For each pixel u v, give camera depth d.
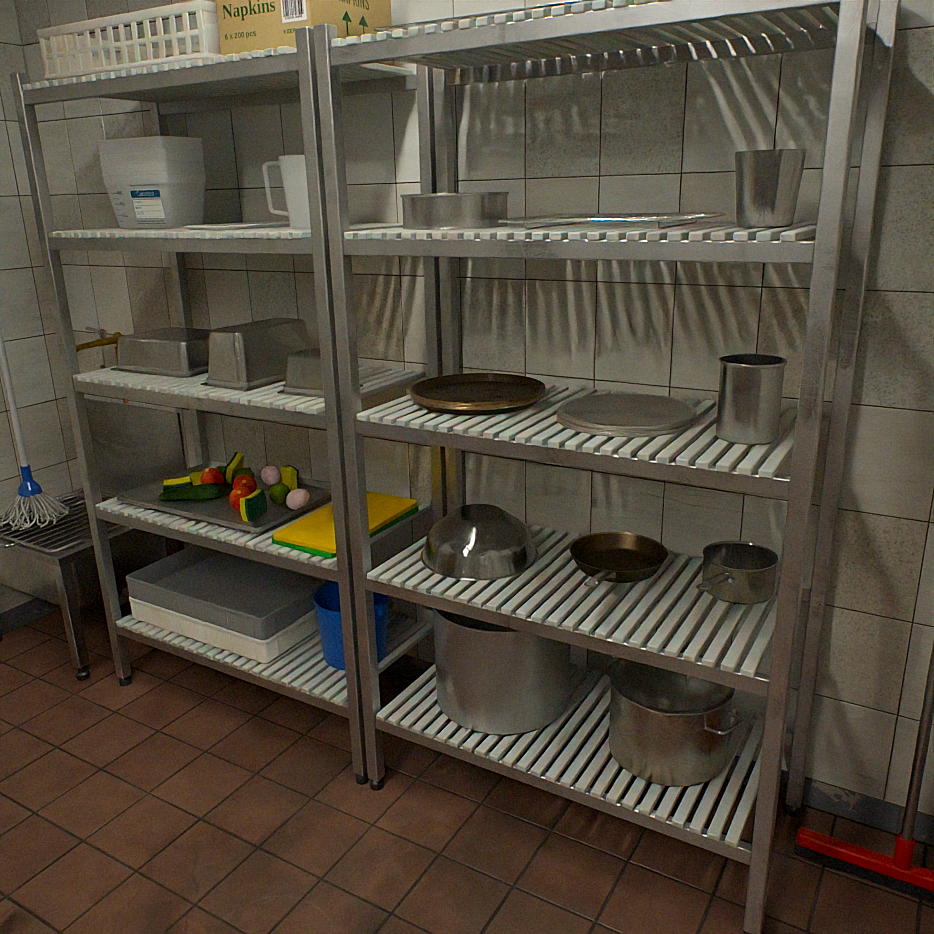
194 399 2.233
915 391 1.790
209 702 2.717
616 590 1.957
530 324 2.216
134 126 2.760
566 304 2.147
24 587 2.939
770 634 1.749
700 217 1.574
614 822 2.156
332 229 1.833
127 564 2.985
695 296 1.973
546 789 1.979
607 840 2.097
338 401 1.981
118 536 2.894
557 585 1.998
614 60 1.865
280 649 2.492
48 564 2.808
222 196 2.648
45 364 3.171
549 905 1.911
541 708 2.105
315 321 2.596
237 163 2.578
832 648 2.042
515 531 2.086
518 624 1.884
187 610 2.571
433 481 2.457
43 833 2.170
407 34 1.632
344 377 1.935
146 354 2.460
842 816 2.155
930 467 1.816
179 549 3.180
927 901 1.895
